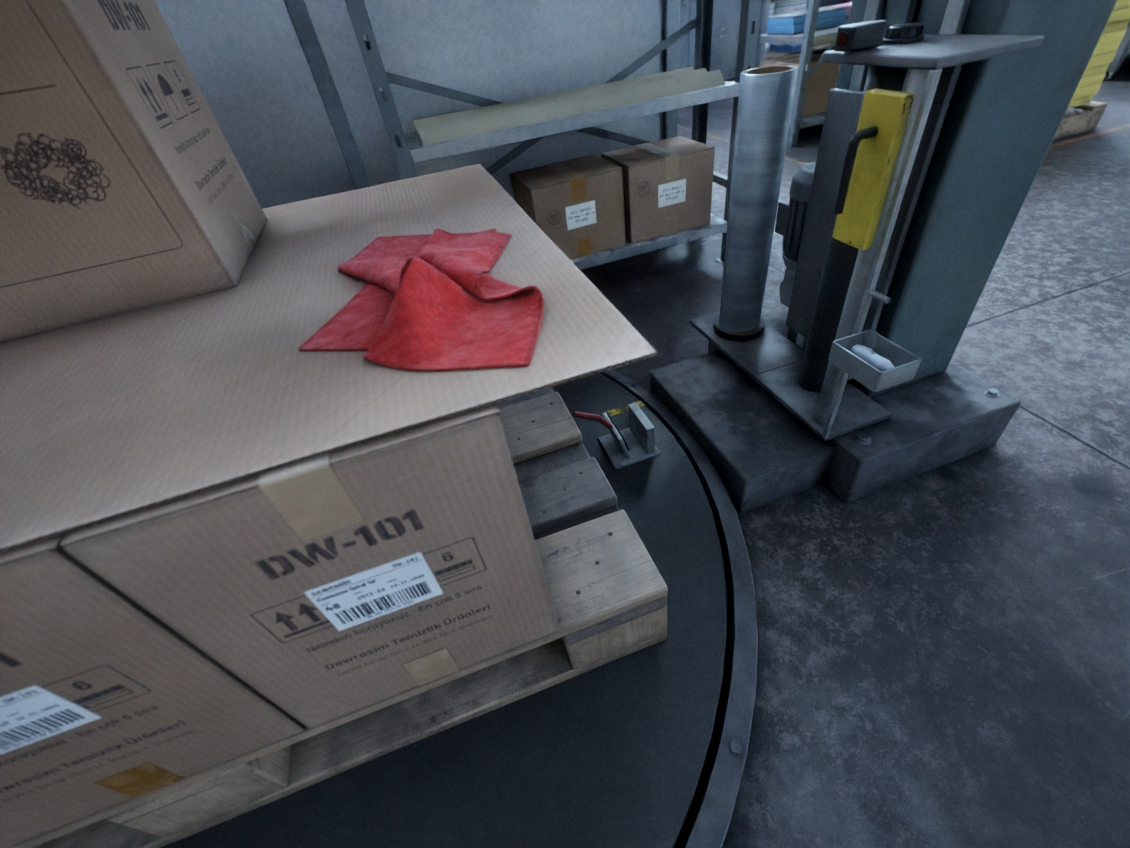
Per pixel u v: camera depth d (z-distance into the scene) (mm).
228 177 713
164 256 578
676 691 670
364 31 1107
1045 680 693
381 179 1652
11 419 442
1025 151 740
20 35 445
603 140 1807
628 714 655
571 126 1361
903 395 990
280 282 614
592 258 1617
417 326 443
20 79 460
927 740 657
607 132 1655
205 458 366
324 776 632
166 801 545
